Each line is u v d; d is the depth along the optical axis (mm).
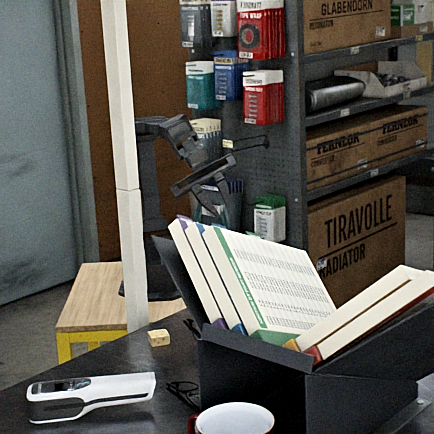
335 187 3955
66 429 1504
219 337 1395
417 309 1263
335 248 4055
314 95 3778
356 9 3936
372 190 4226
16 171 4815
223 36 3693
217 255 1459
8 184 4789
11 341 4420
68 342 2141
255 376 1541
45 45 4838
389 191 4344
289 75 3659
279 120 3704
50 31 4850
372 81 4178
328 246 4010
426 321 1236
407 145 4399
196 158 1822
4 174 4761
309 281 1618
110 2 1736
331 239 4020
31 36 4763
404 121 4342
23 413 1566
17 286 4931
